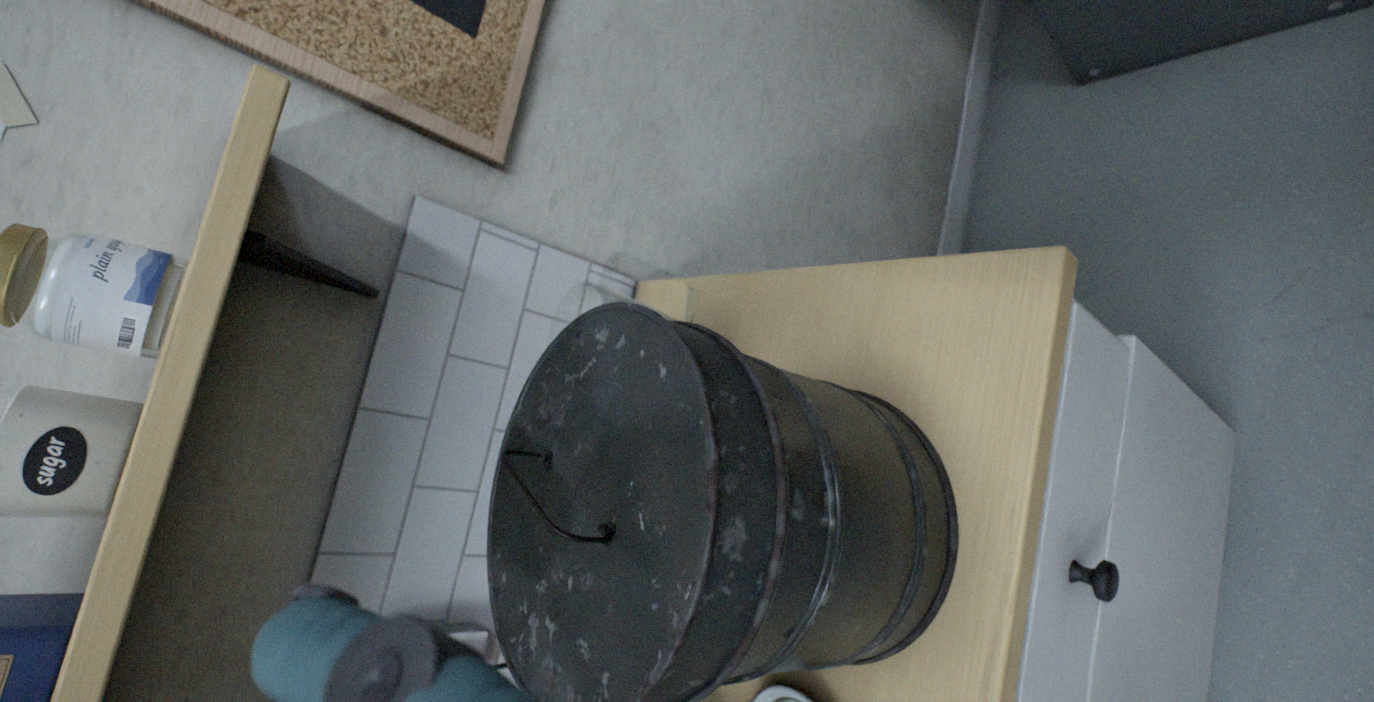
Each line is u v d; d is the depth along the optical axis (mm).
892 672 419
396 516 627
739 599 266
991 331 422
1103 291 1156
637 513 289
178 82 506
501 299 688
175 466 518
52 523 472
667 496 274
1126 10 1064
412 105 607
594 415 341
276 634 86
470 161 666
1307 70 1000
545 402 392
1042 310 399
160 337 380
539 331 720
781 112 990
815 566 307
